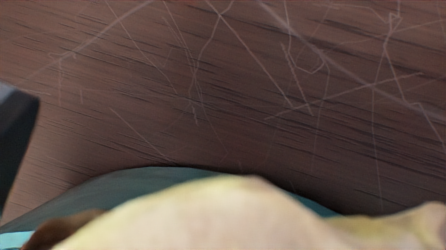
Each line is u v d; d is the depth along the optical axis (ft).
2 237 0.427
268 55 0.400
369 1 0.357
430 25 0.355
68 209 0.436
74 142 0.510
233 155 0.463
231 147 0.459
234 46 0.404
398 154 0.415
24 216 0.459
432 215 0.173
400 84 0.383
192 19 0.402
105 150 0.504
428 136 0.399
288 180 0.460
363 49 0.377
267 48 0.397
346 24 0.370
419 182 0.424
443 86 0.375
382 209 0.449
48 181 0.551
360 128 0.412
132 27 0.421
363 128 0.411
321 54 0.388
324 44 0.383
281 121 0.429
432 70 0.371
